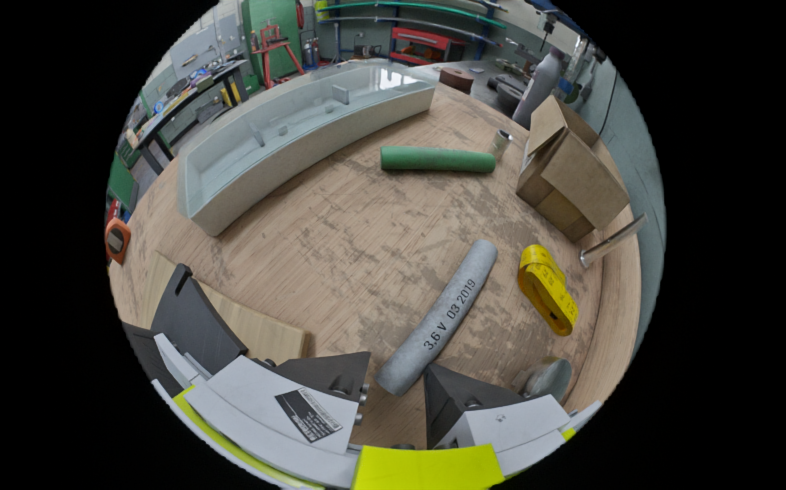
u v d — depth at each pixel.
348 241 0.149
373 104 0.178
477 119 0.258
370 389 0.099
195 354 0.069
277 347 0.094
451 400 0.051
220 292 0.118
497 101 0.413
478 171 0.186
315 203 0.163
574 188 0.119
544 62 0.198
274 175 0.154
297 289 0.128
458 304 0.109
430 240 0.154
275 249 0.141
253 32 0.769
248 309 0.104
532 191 0.167
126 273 0.087
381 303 0.129
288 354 0.093
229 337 0.083
